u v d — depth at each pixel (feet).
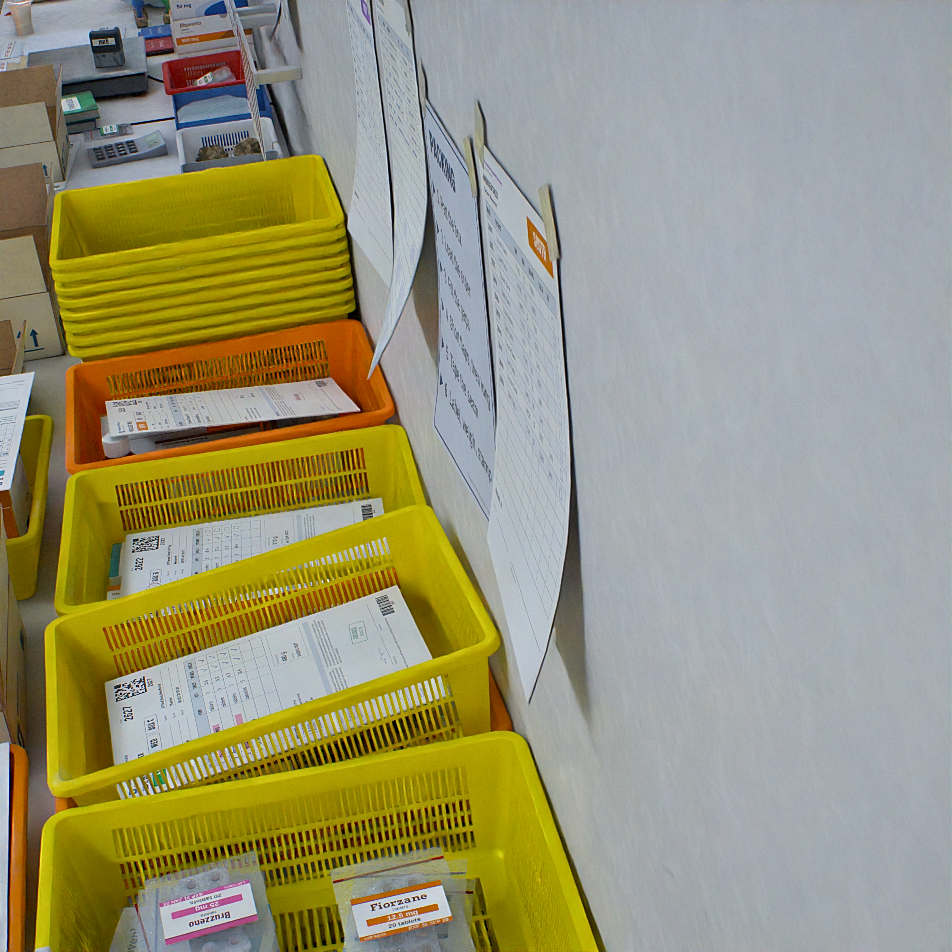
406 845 4.378
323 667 4.899
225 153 10.085
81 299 6.923
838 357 1.614
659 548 2.497
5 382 6.494
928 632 1.508
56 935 3.870
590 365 2.755
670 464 2.342
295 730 4.631
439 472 5.293
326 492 6.472
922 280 1.386
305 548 5.184
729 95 1.798
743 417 1.959
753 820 2.230
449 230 4.067
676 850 2.750
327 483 6.492
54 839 4.109
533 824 4.087
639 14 2.090
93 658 5.132
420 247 4.393
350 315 7.924
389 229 5.293
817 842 1.958
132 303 6.991
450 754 4.307
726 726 2.287
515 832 4.302
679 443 2.273
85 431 6.648
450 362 4.360
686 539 2.327
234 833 4.296
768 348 1.822
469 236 3.766
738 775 2.268
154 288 6.964
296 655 4.993
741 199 1.822
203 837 4.285
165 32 13.243
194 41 11.756
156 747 4.706
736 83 1.768
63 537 5.661
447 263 4.200
